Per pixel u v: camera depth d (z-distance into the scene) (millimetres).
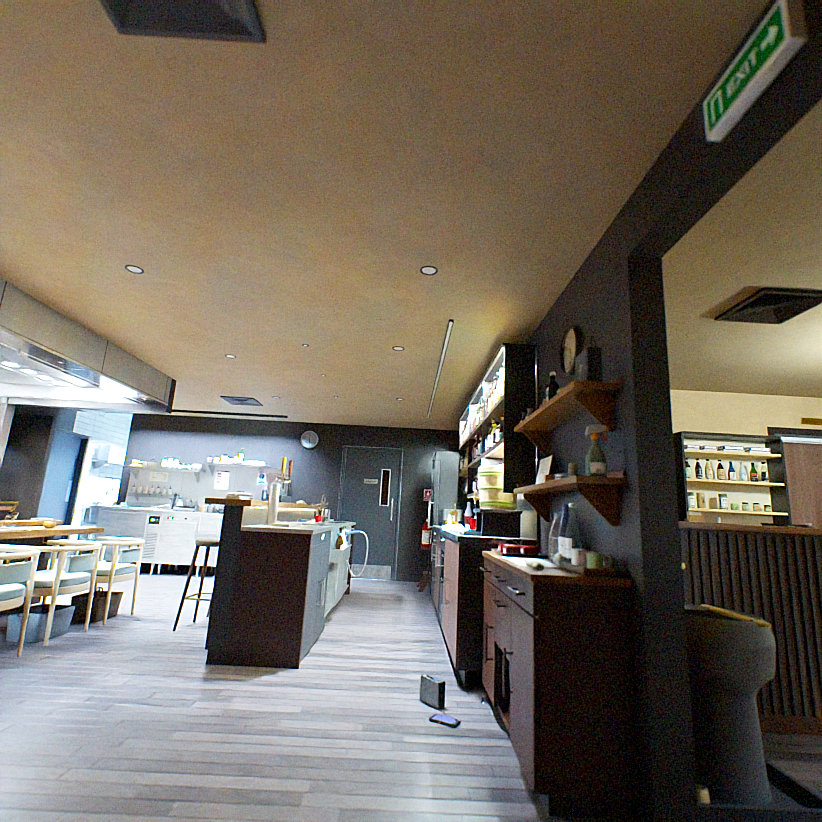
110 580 4085
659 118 1689
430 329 3722
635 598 1850
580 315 2645
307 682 2934
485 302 3205
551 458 2877
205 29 1439
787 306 2979
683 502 4563
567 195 2112
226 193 2222
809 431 4927
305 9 1384
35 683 2694
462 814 1717
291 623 3227
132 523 7018
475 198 2165
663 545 1830
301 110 1736
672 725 1696
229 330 3973
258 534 3347
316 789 1821
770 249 2434
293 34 1458
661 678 1729
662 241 1971
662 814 1637
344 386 5573
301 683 2912
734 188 2014
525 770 1840
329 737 2241
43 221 2529
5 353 4374
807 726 2566
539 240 2463
